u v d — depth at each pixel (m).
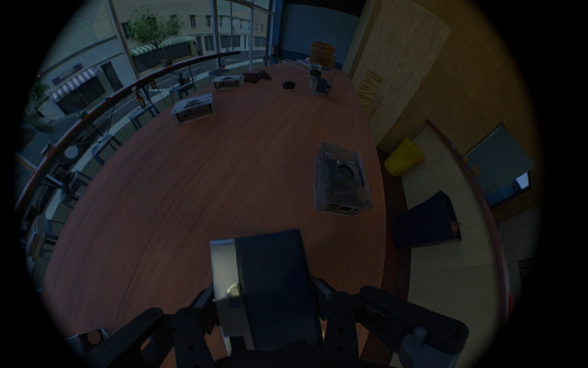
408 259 1.023
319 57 0.938
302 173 0.181
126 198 0.118
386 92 1.256
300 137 0.226
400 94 1.158
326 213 0.153
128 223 0.102
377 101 1.427
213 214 0.135
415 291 0.708
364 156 0.226
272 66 0.631
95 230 0.075
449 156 0.829
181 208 0.131
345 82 0.673
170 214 0.124
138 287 0.068
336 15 1.663
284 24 2.327
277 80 0.428
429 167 1.174
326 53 0.881
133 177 0.138
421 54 0.590
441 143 0.972
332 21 1.862
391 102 1.320
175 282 0.086
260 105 0.280
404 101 1.193
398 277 0.909
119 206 0.108
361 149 0.238
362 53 1.048
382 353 0.410
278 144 0.208
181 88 1.120
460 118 0.753
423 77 0.785
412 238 0.907
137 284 0.069
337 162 0.151
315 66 0.825
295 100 0.321
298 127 0.243
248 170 0.173
